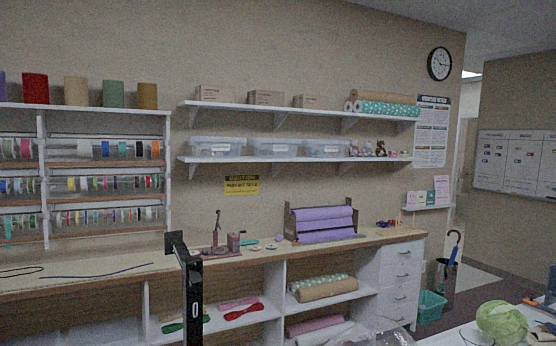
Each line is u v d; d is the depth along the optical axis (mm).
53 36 1710
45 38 1696
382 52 2683
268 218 2429
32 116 1710
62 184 1742
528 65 3722
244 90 2212
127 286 2047
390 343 2693
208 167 2178
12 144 1600
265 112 2302
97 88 1832
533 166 3703
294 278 2600
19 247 1773
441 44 2970
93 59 1804
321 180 2590
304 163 2500
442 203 3205
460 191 7616
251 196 2344
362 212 2825
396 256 2625
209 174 2187
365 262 2714
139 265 1860
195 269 1456
